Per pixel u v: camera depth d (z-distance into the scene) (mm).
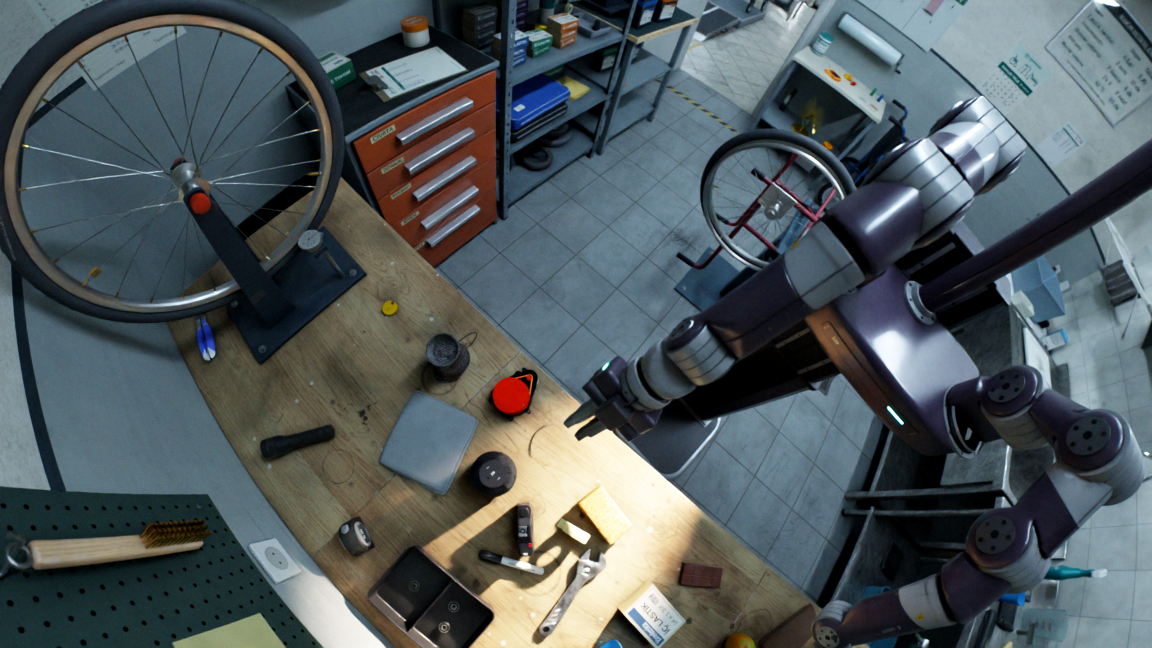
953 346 500
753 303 325
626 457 780
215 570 344
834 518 1628
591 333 1849
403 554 609
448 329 835
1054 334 1244
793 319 314
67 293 329
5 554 100
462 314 854
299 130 1134
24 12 251
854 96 1948
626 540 708
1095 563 579
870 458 1796
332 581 585
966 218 2104
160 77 630
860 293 499
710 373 367
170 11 259
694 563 704
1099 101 936
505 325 1797
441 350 713
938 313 520
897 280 532
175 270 969
